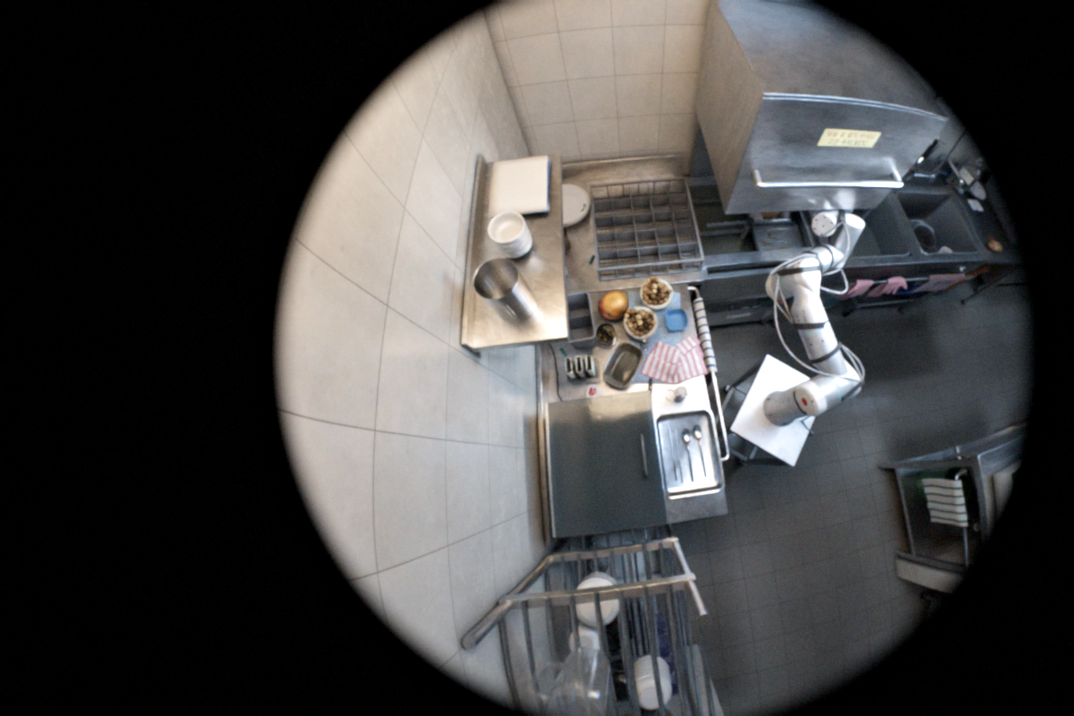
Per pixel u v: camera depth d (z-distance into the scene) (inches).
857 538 80.30
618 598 28.20
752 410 57.58
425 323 23.92
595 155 64.74
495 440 34.18
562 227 35.17
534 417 48.68
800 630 73.29
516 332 31.03
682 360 57.71
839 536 80.43
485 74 38.60
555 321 31.50
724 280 66.16
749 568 77.78
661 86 52.66
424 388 22.92
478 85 36.31
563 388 56.10
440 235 27.07
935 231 81.23
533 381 50.34
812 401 41.82
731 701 67.53
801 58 32.83
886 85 32.59
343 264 15.93
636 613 40.73
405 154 21.95
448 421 25.62
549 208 35.44
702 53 47.78
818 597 75.80
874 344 96.88
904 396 92.28
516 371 43.36
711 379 63.70
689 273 63.61
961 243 73.66
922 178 73.83
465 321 29.73
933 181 75.18
